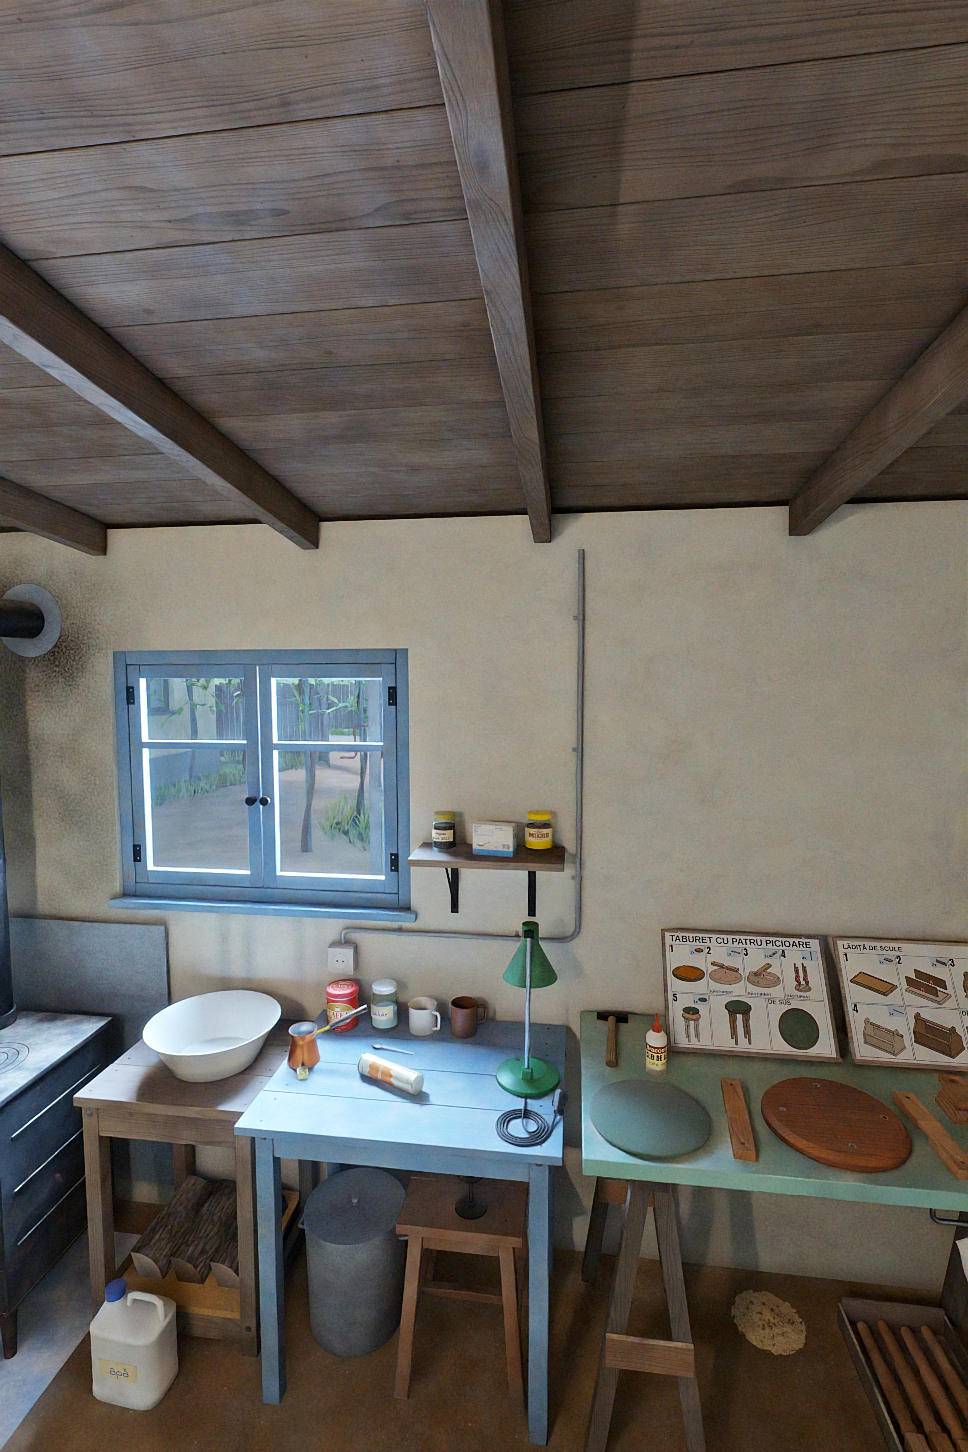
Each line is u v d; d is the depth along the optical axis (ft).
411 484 5.937
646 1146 4.761
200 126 2.457
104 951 7.451
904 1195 4.441
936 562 6.112
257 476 5.511
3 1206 5.791
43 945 7.549
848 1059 5.924
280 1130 5.264
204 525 7.168
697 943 6.402
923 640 6.176
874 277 3.222
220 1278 6.218
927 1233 6.580
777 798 6.456
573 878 6.772
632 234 2.962
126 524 7.161
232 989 7.385
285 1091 5.757
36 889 7.618
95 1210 6.075
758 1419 5.471
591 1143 4.869
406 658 6.907
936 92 2.300
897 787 6.303
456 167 2.623
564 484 5.900
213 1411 5.539
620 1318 4.980
